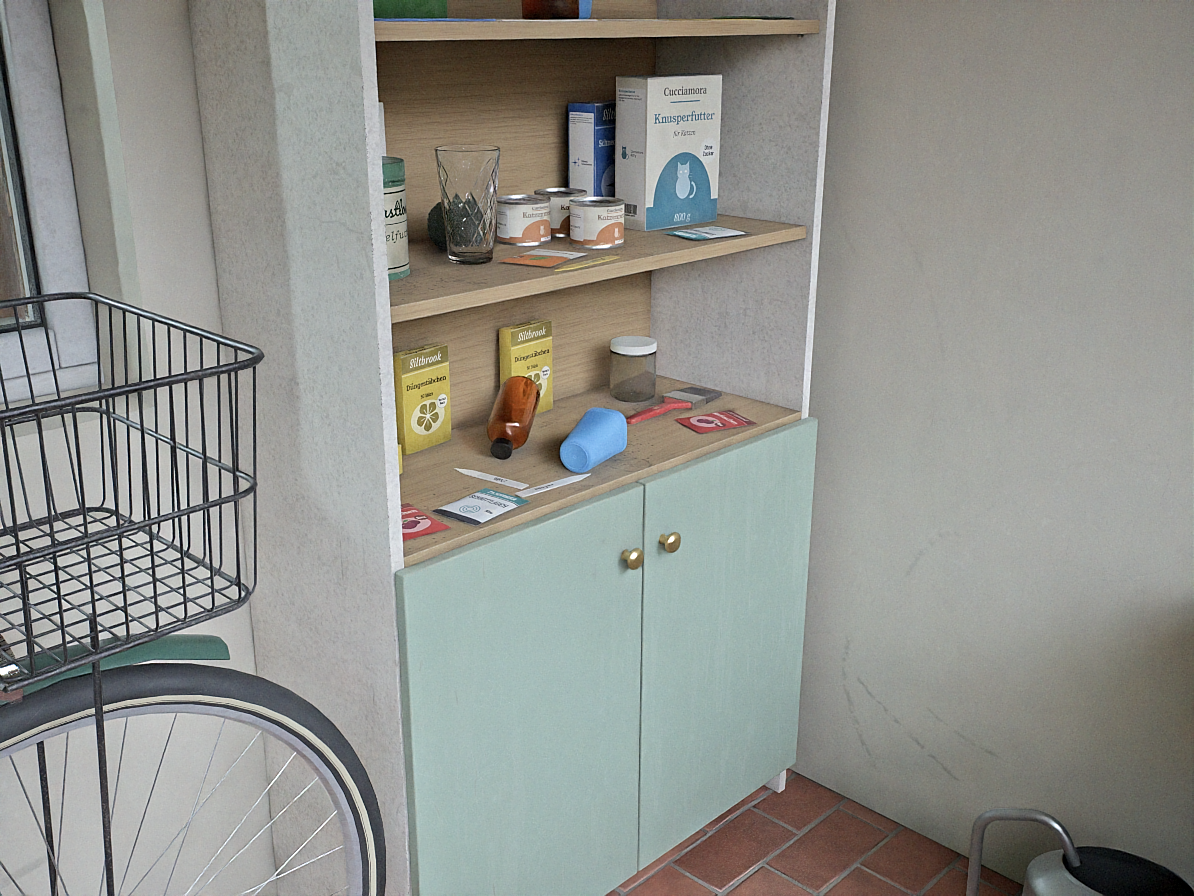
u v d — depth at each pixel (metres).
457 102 1.678
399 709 1.433
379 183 1.241
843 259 1.864
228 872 1.722
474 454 1.708
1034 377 1.695
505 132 1.750
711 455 1.736
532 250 1.617
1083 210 1.595
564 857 1.696
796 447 1.872
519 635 1.522
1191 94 1.475
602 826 1.742
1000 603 1.816
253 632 1.649
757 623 1.910
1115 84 1.532
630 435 1.786
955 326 1.760
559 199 1.698
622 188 1.777
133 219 1.404
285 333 1.411
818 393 1.955
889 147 1.767
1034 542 1.755
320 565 1.481
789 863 1.953
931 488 1.852
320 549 1.472
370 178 1.232
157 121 1.397
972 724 1.902
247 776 1.706
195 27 1.388
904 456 1.871
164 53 1.385
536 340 1.843
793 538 1.927
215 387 1.528
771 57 1.784
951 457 1.815
